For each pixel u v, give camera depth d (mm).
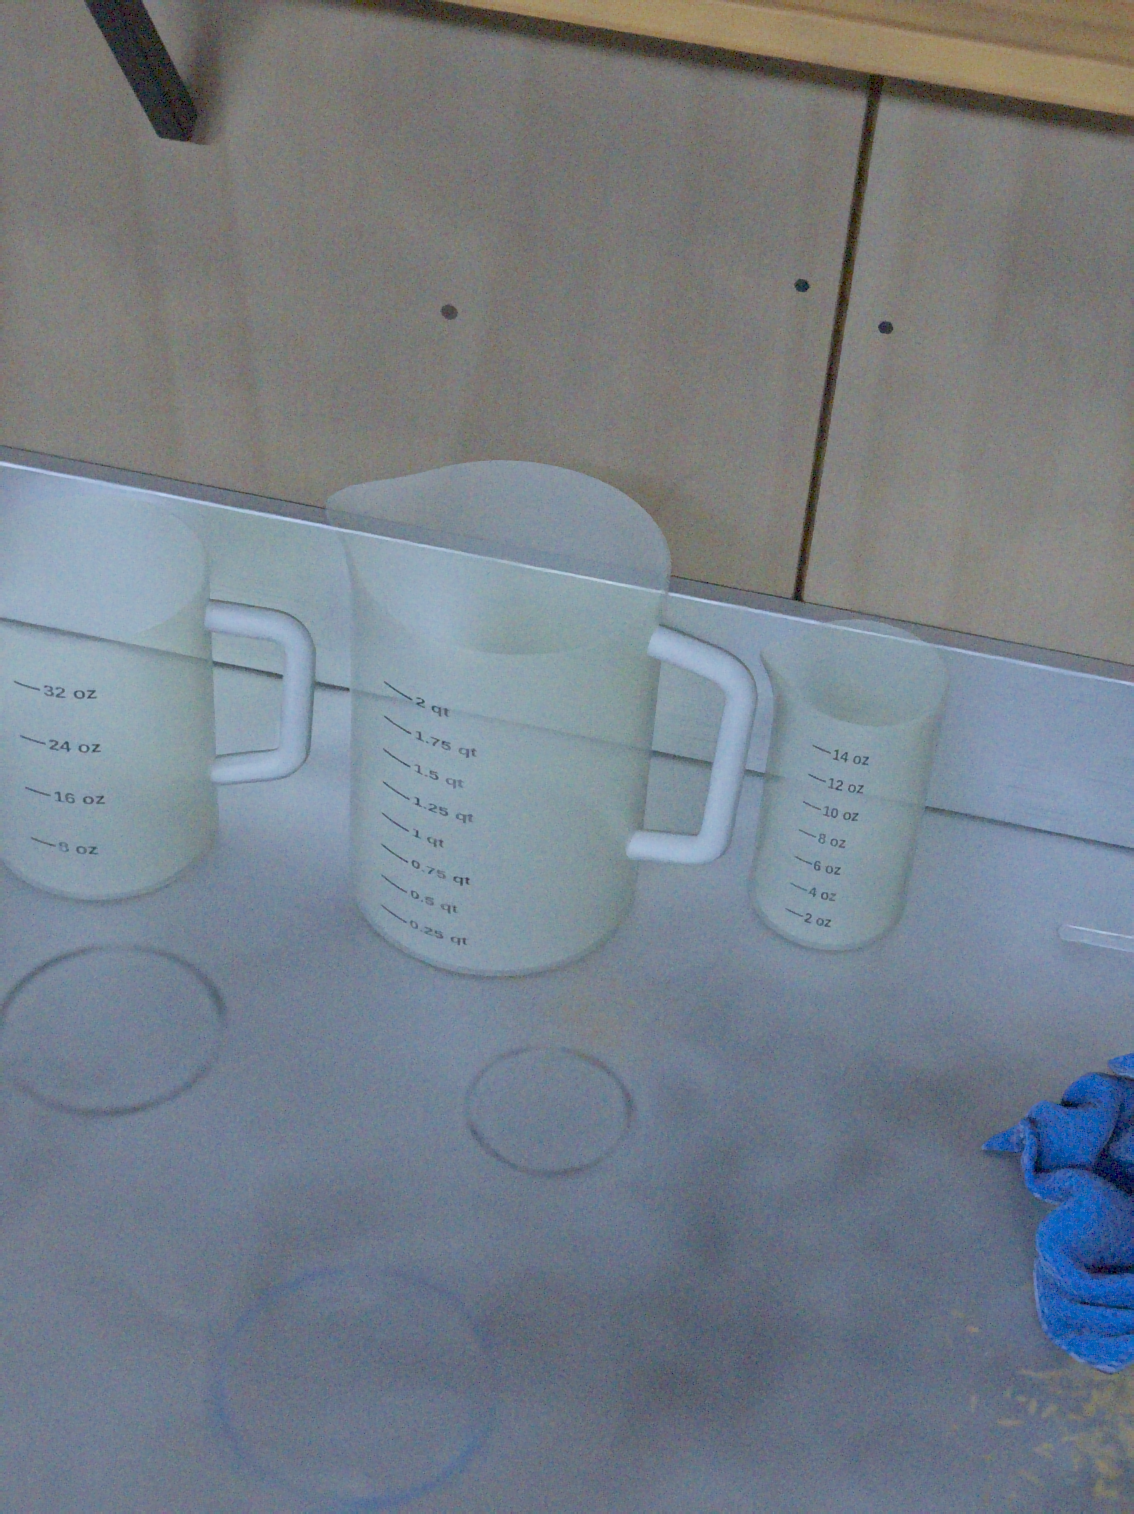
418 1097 1101
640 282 1121
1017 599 1183
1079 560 1161
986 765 1226
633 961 1167
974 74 853
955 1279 1048
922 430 1136
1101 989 1172
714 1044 1133
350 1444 975
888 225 1076
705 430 1163
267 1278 1028
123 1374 992
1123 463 1123
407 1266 1037
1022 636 1195
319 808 1228
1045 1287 1035
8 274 1197
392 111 1095
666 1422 990
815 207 1078
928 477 1151
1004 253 1072
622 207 1100
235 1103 1093
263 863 1199
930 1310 1036
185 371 1209
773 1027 1143
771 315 1117
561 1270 1040
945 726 1217
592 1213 1062
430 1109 1097
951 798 1244
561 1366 1006
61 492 1250
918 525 1169
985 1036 1146
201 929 1166
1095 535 1150
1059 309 1083
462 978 1153
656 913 1190
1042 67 846
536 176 1100
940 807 1249
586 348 1149
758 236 1093
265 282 1166
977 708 1205
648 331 1136
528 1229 1054
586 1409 993
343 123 1105
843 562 1192
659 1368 1008
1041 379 1106
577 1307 1027
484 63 1071
